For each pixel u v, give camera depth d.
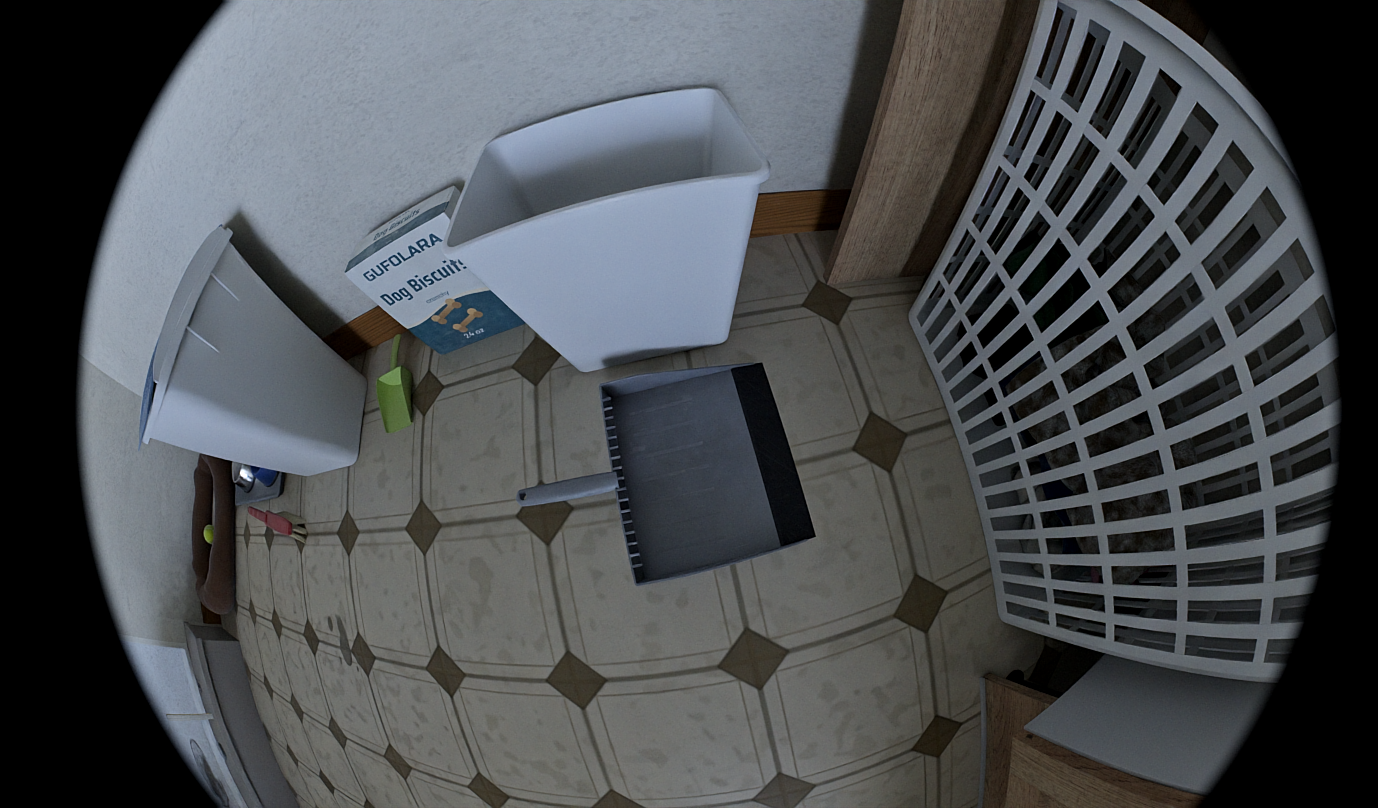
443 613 0.379
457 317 0.459
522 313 0.326
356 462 0.459
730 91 0.324
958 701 0.314
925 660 0.345
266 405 0.250
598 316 0.369
